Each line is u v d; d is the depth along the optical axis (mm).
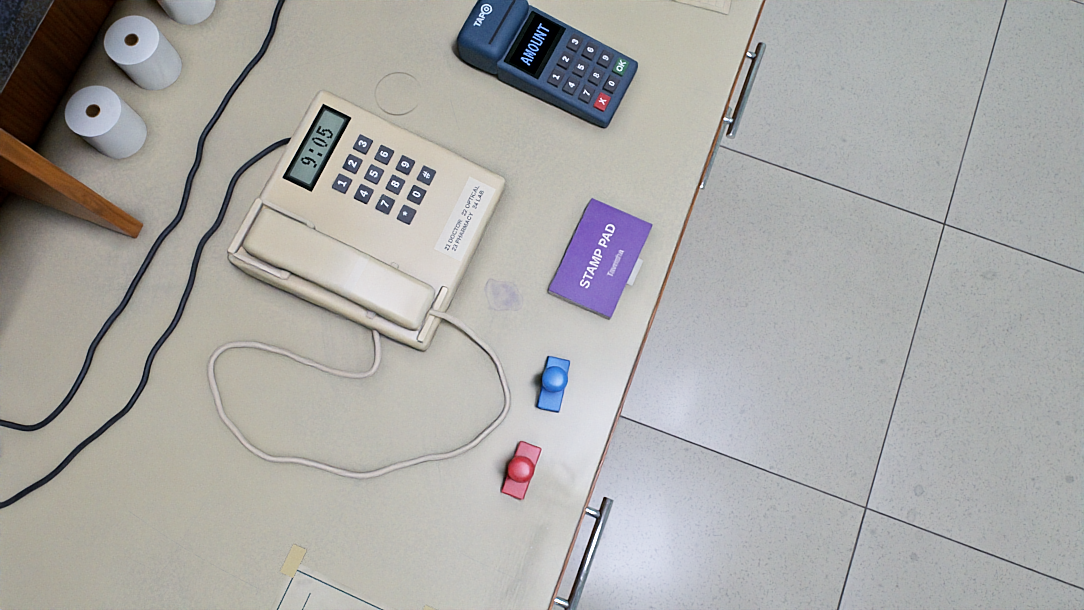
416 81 904
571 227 869
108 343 835
